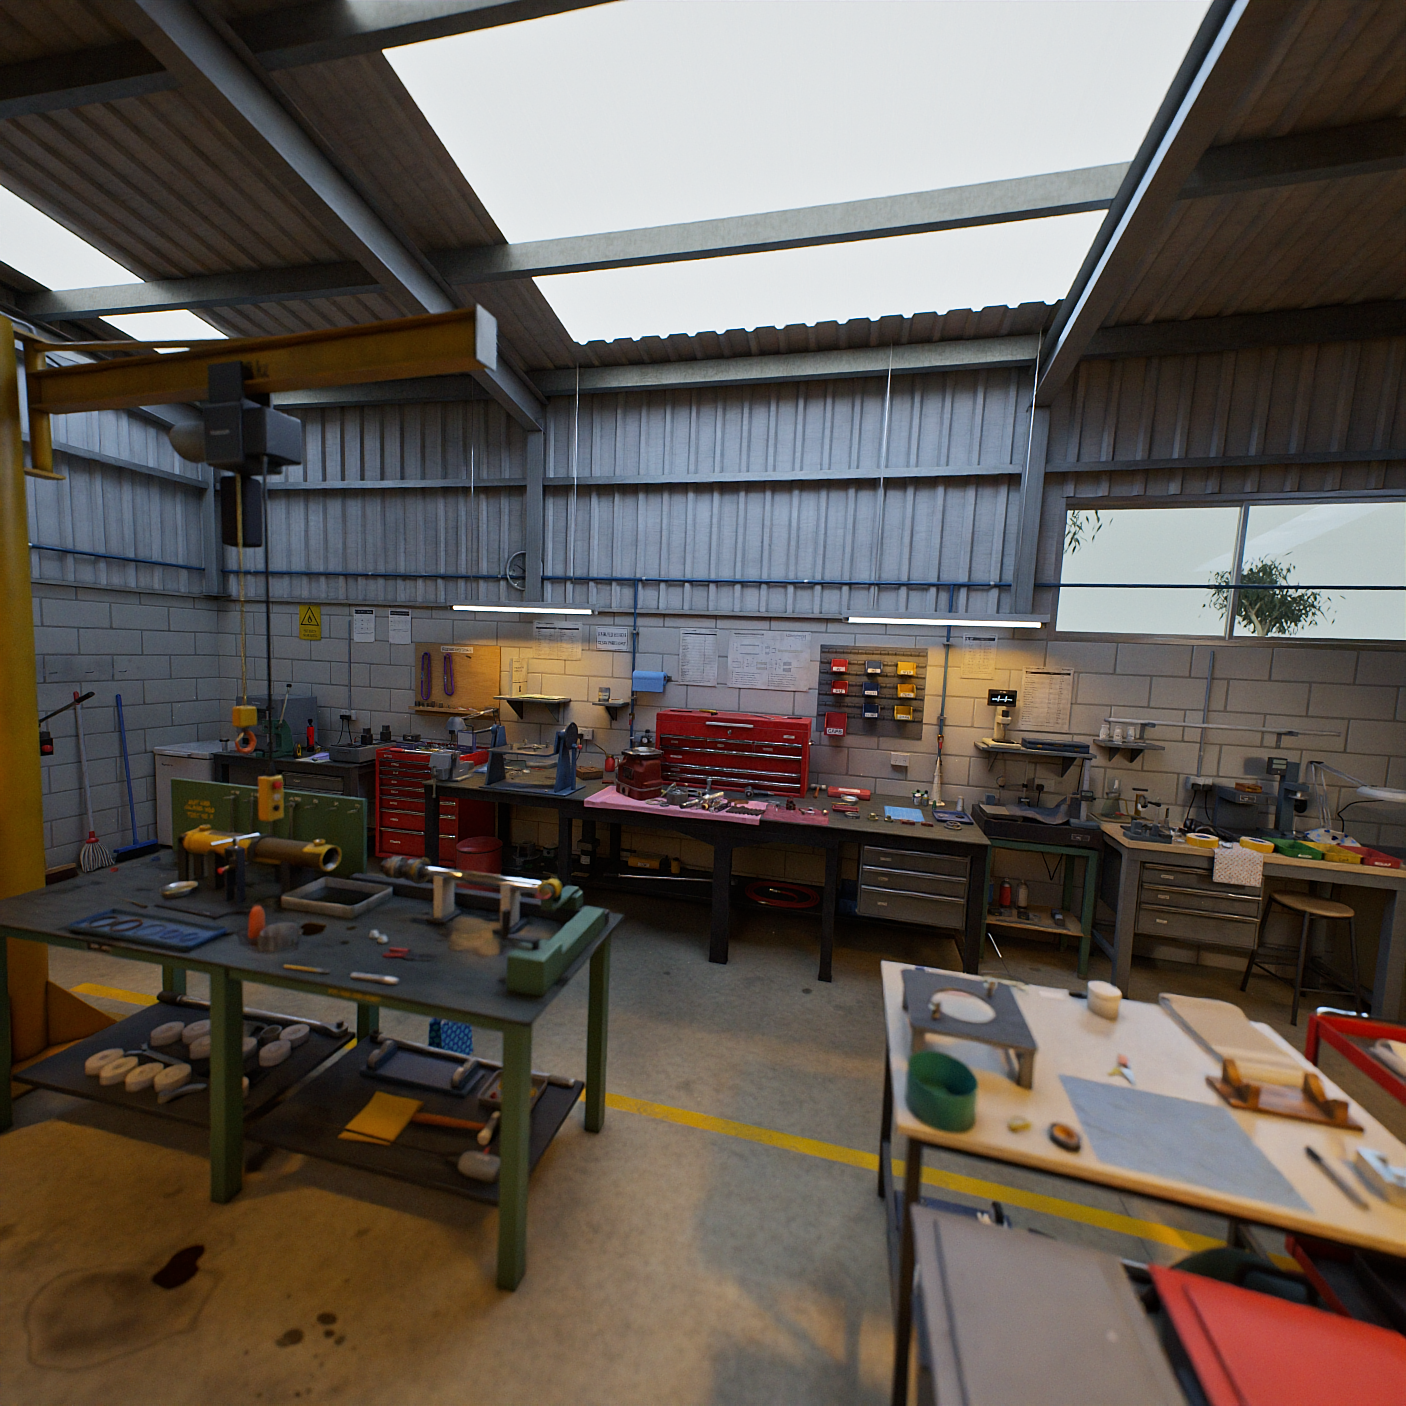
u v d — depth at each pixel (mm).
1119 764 3897
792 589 4282
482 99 2614
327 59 2351
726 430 4335
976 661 4045
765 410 4261
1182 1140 1383
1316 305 3403
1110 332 3612
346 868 2591
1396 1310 1679
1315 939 3633
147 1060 2363
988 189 2769
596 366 4365
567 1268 1831
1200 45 2092
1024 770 4031
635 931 3952
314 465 5171
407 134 2776
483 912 2304
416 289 3299
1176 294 3378
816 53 2345
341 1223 1947
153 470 4886
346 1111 2138
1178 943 3894
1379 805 3603
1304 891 3718
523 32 2358
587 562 4656
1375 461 3486
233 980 1963
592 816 3717
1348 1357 1058
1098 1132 1391
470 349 1893
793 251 3253
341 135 2838
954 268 3259
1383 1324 1688
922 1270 1160
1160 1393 996
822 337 3909
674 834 4643
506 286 3687
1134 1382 997
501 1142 1735
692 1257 1877
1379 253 3063
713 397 4340
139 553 4920
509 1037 1705
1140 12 2167
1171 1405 982
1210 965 3864
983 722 4067
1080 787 3959
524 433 4676
